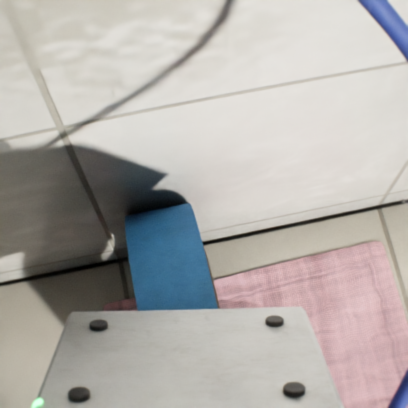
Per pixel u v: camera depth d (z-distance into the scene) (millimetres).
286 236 407
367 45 230
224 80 233
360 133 301
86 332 225
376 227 408
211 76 229
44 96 218
